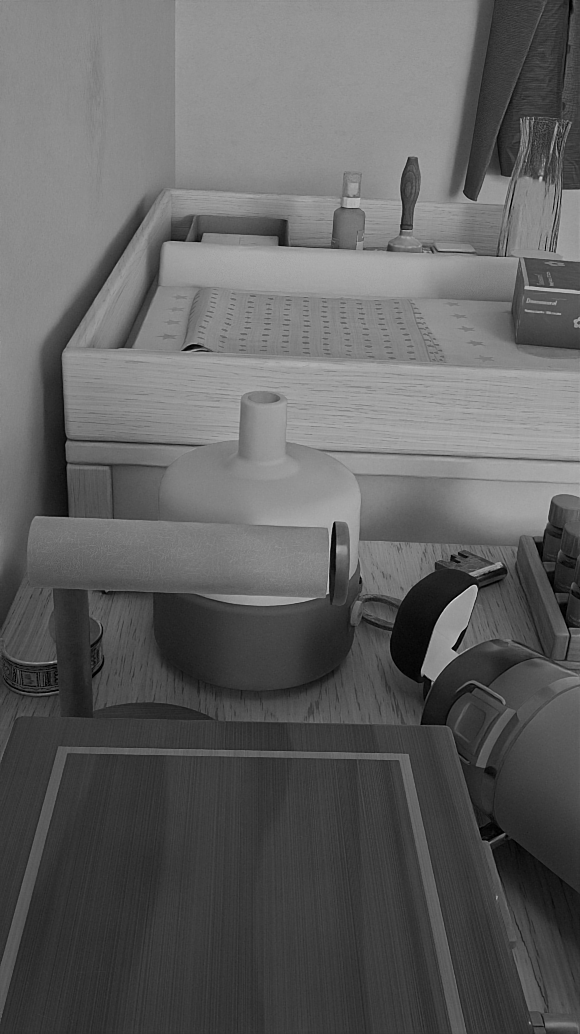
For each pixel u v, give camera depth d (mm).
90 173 1025
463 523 856
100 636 597
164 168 1765
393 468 826
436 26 1866
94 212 1058
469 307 1169
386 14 1856
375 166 1974
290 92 1913
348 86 1909
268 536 447
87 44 980
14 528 758
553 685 456
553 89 1820
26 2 731
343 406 802
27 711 568
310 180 1984
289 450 607
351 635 611
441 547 769
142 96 1420
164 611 588
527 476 831
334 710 583
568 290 1012
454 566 727
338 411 804
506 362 987
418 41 1877
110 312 927
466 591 595
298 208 1496
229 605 559
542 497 846
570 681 459
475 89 1914
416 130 1945
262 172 1976
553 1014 296
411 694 600
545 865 444
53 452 893
